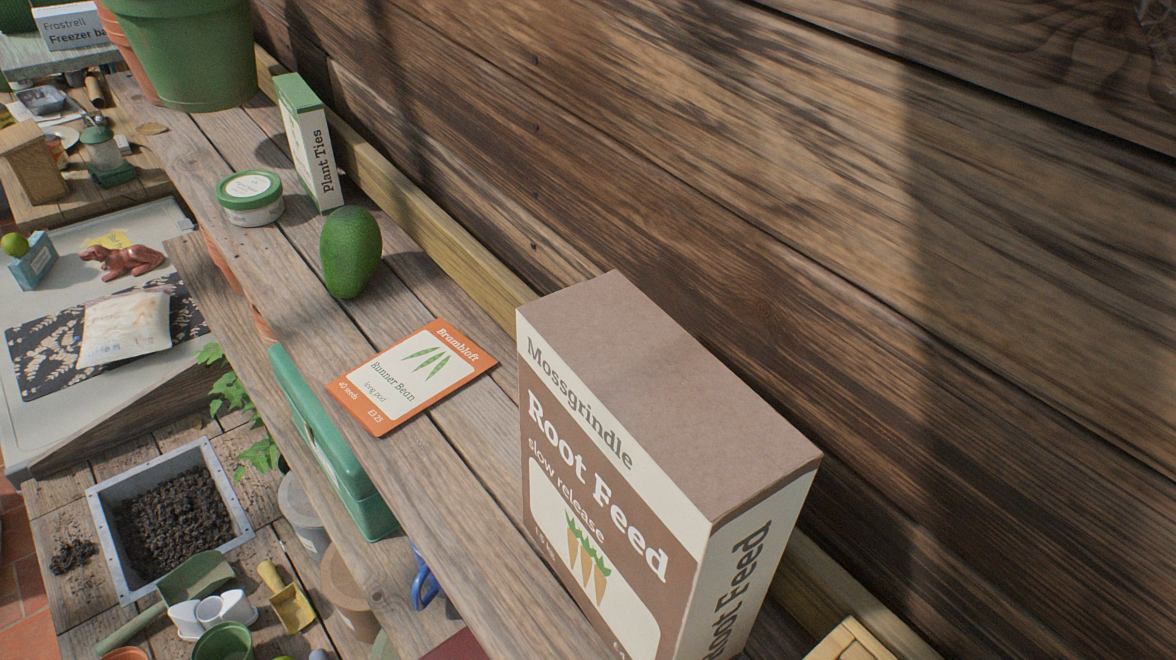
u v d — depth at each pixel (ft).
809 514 1.588
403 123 2.560
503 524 1.848
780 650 1.626
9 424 5.393
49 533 4.530
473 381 2.221
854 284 1.271
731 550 1.143
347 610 3.733
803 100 1.178
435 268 2.641
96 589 4.265
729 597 1.281
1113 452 1.005
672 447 1.119
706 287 1.565
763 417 1.173
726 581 1.219
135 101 3.584
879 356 1.259
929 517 1.313
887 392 1.277
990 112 0.954
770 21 1.173
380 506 2.853
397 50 2.358
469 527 1.838
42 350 5.968
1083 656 1.179
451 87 2.155
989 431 1.143
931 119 1.020
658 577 1.237
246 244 2.718
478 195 2.301
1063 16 0.848
